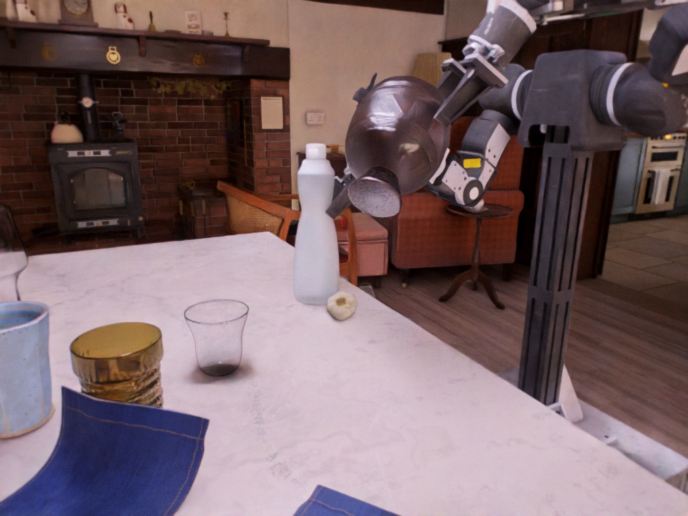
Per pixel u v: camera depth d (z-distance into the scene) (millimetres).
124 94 4232
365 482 465
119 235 4035
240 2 3676
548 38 3476
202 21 3596
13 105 3921
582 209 965
